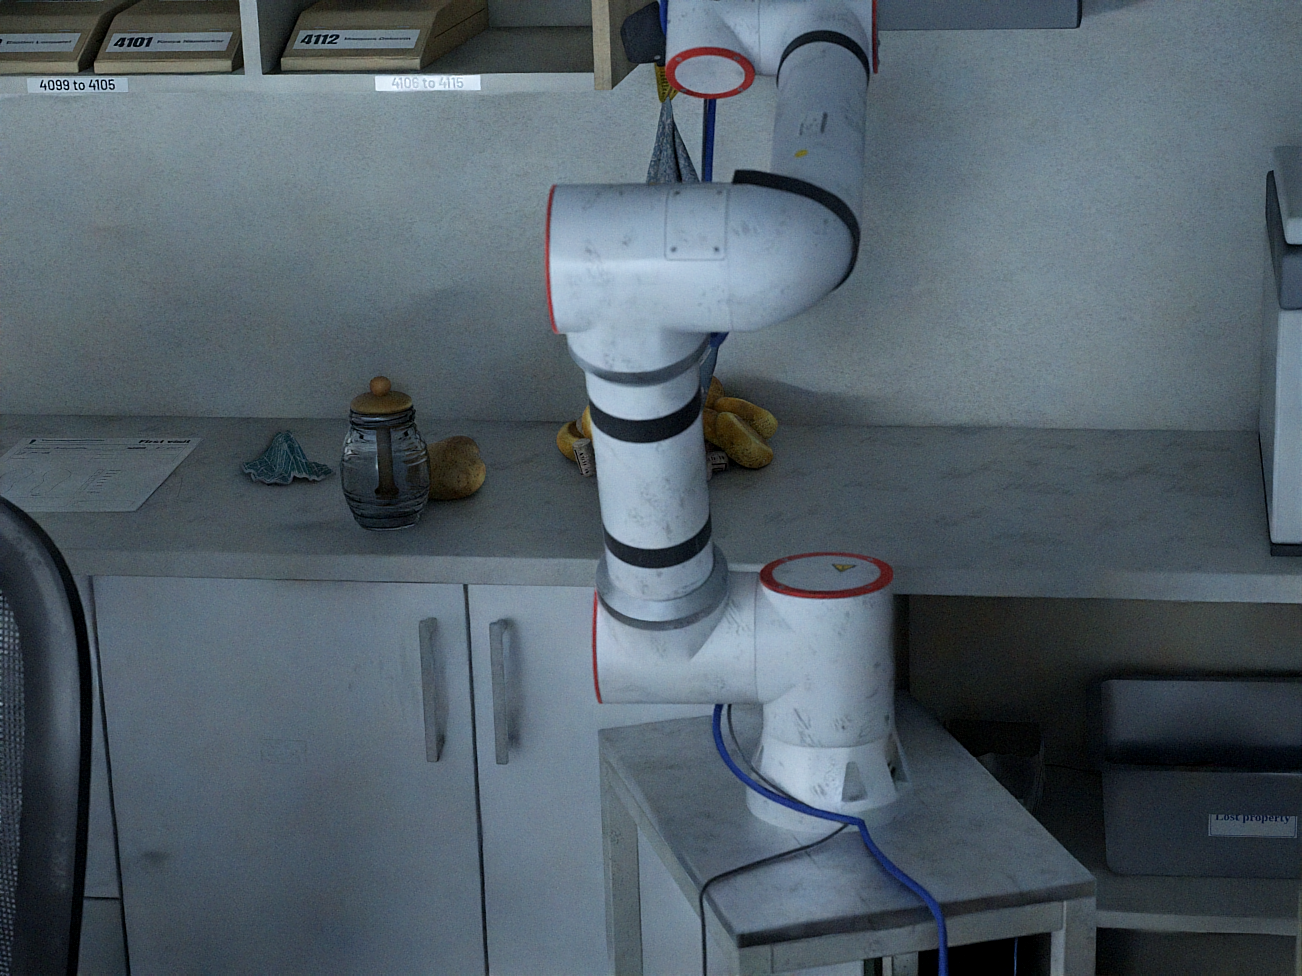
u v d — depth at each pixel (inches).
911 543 115.13
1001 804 101.10
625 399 91.08
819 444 128.88
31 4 125.80
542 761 118.34
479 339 134.19
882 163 128.61
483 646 117.25
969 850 97.52
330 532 119.01
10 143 135.14
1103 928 136.67
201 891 122.78
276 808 121.01
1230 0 124.02
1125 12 124.90
